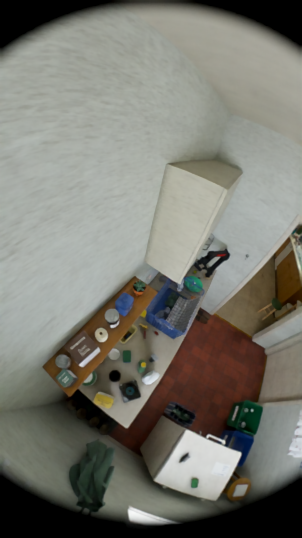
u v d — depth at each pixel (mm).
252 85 365
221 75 386
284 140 889
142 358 1171
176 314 1441
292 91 255
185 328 1264
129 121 368
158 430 1200
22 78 117
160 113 438
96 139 328
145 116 399
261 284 3395
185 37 197
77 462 484
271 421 1128
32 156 230
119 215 609
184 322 1284
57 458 415
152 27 167
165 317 1437
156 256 1072
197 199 696
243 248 1676
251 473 700
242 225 1545
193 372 1903
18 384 505
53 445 502
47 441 499
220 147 1238
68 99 208
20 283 356
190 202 724
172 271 1064
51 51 111
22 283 362
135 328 1272
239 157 1197
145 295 1076
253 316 2720
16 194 245
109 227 596
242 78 344
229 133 1118
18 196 251
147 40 198
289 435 779
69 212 395
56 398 1070
